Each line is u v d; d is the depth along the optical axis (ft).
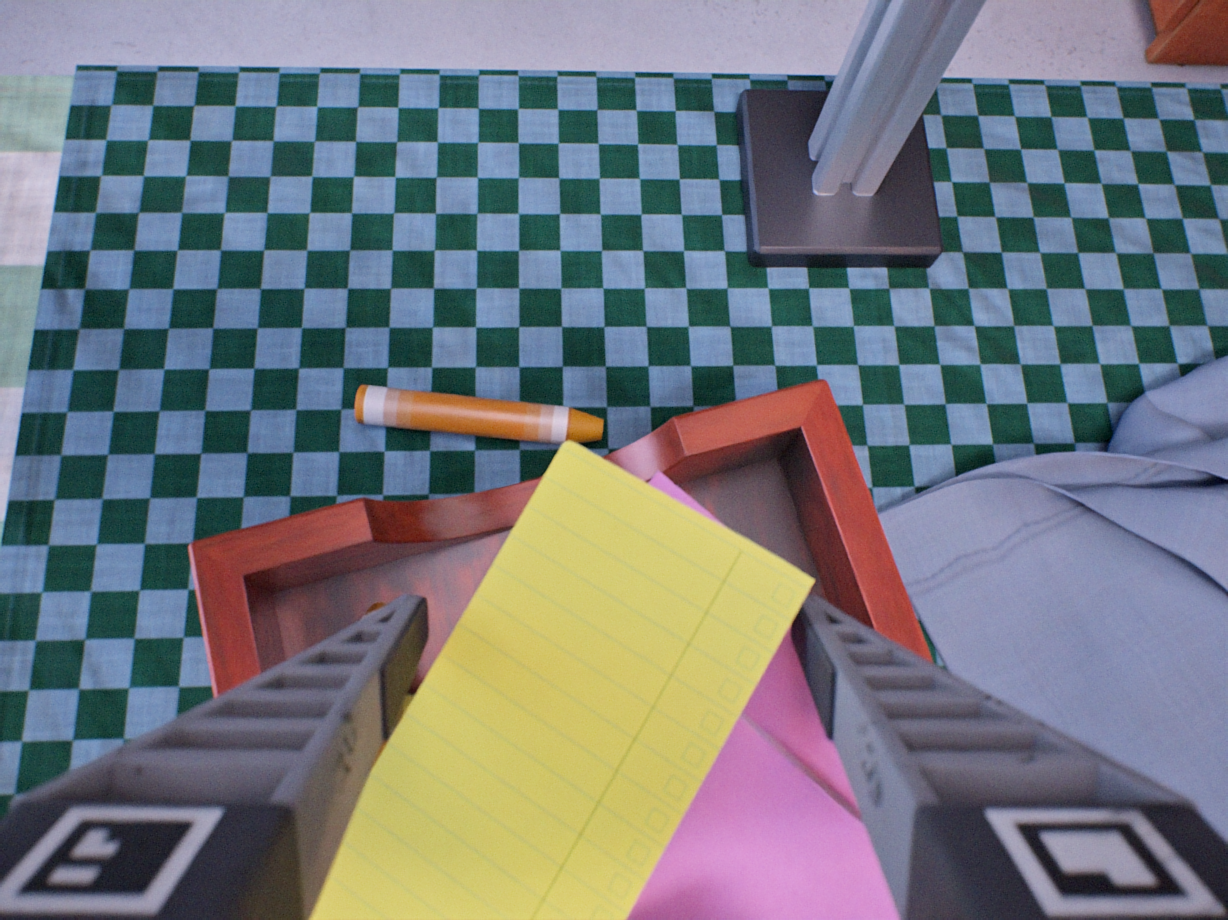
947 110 1.112
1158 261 1.071
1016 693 0.909
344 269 1.004
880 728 0.456
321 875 0.427
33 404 0.940
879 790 0.443
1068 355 1.029
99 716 0.860
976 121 1.110
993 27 4.291
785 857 0.600
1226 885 0.341
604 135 1.072
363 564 0.858
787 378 1.000
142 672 0.873
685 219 1.047
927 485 0.975
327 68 1.075
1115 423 1.009
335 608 0.862
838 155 0.961
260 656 0.766
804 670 0.605
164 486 0.925
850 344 1.016
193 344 0.969
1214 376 0.986
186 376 0.959
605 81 1.093
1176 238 1.081
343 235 1.015
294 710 0.490
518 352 0.989
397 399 0.926
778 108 1.056
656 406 0.981
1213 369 0.991
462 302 1.002
